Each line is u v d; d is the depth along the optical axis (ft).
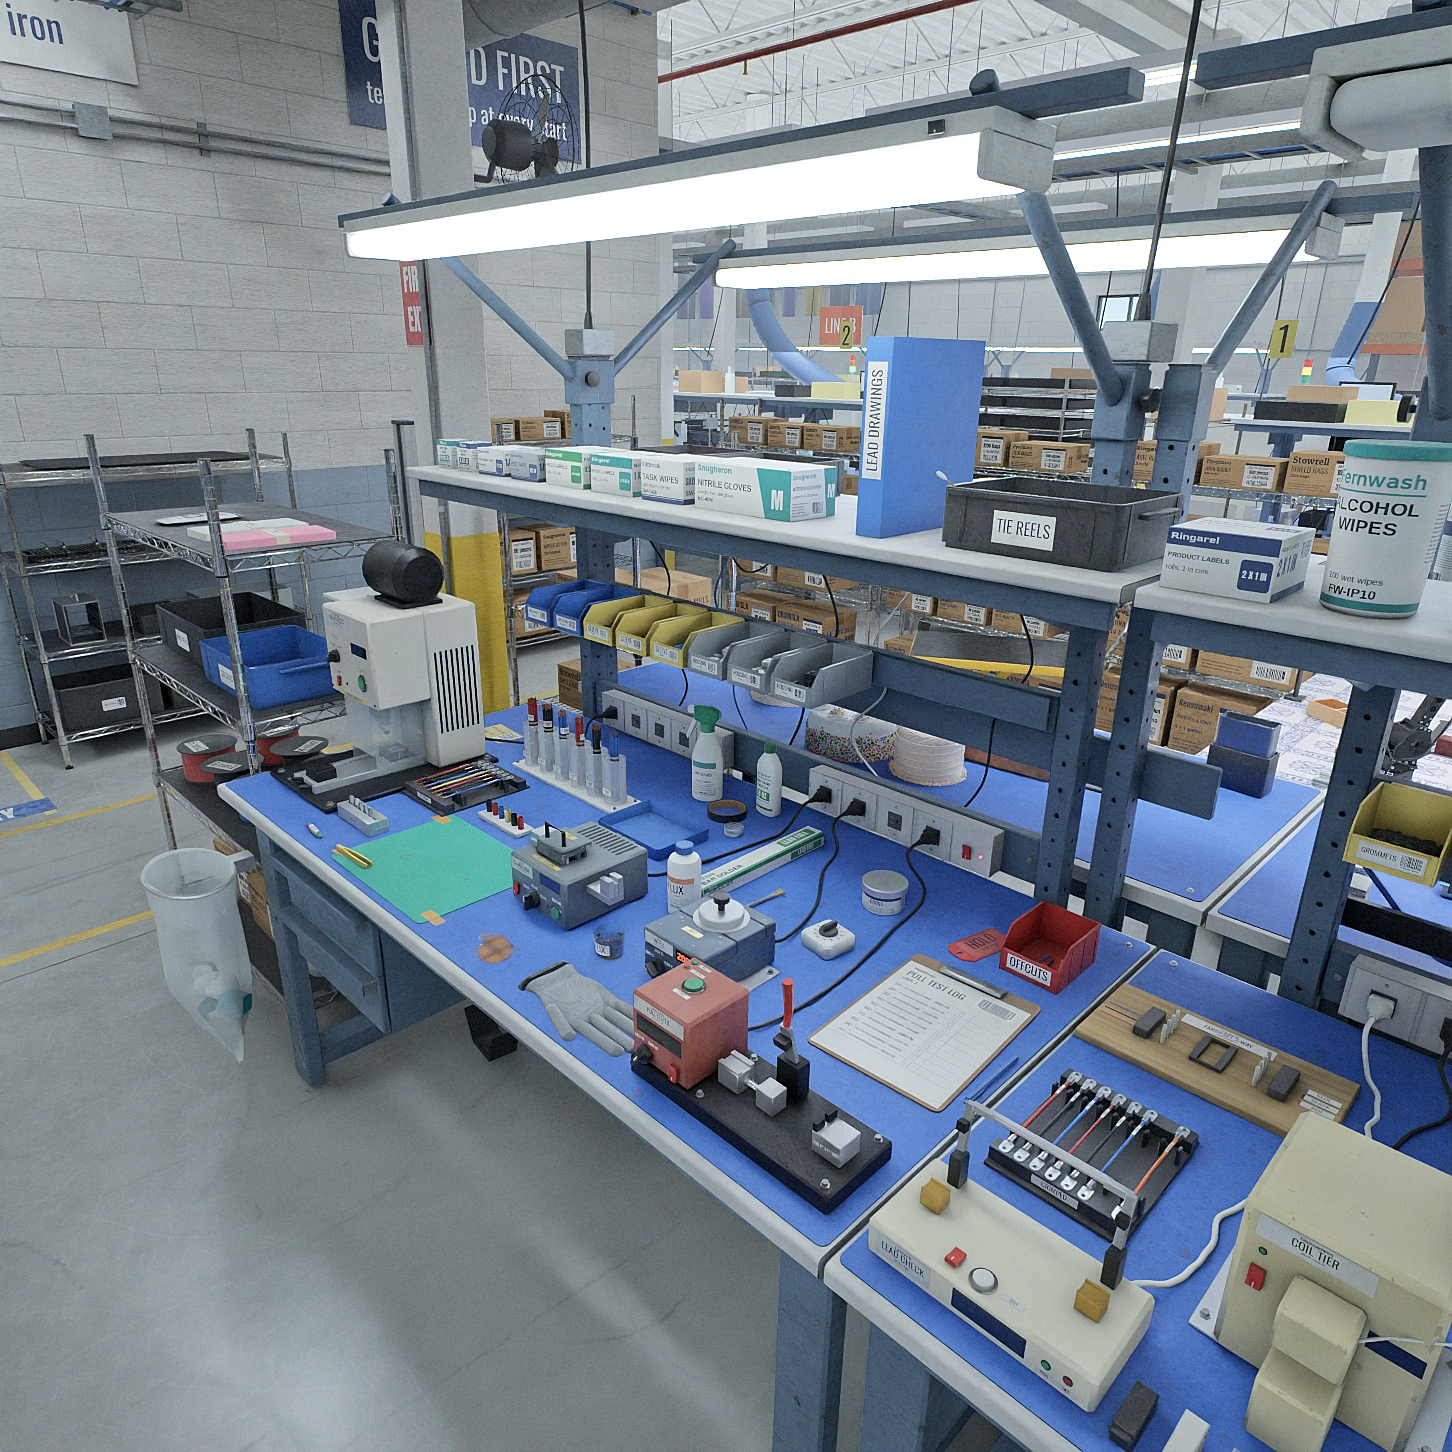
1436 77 2.609
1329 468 12.654
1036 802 7.163
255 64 15.790
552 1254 7.027
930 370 5.023
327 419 17.994
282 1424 5.883
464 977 5.276
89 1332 6.416
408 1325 6.496
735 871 6.196
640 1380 6.170
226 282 16.282
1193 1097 4.481
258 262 16.542
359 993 6.889
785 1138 4.073
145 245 15.363
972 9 26.764
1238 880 6.163
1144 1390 3.106
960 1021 4.955
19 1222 7.216
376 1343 6.374
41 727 15.867
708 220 4.747
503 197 5.458
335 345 17.763
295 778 7.467
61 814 13.565
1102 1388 3.102
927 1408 3.747
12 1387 6.069
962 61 25.537
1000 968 5.409
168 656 9.508
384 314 18.241
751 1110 4.222
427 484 7.930
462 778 7.511
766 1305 6.673
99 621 15.047
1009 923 5.853
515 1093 8.558
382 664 7.233
